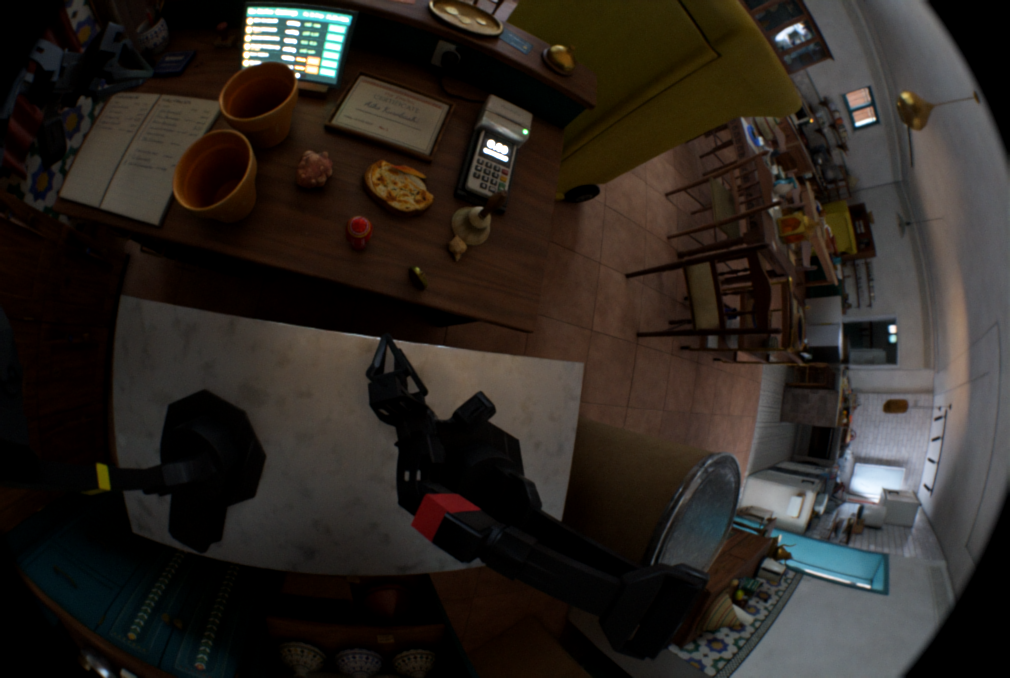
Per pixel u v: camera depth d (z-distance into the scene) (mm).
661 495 734
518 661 1140
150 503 288
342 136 508
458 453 536
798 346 1317
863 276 3358
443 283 585
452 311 592
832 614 601
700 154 2536
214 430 345
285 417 436
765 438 3019
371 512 482
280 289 1076
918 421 1811
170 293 853
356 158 520
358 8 396
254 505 393
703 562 765
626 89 702
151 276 805
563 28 791
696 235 2296
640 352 1878
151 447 311
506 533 271
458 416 354
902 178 2162
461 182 586
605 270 1779
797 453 3767
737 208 1549
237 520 373
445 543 256
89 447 468
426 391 436
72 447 363
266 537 392
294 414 444
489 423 579
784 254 1635
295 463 436
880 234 2931
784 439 3515
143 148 303
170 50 290
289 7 300
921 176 1273
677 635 940
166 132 326
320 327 1141
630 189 1945
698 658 765
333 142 500
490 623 1352
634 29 586
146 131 299
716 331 1356
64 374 369
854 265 3483
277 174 456
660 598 199
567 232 1674
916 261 2143
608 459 991
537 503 416
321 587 868
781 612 882
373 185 508
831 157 3150
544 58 550
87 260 456
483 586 1355
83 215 241
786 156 3341
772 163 1837
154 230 344
